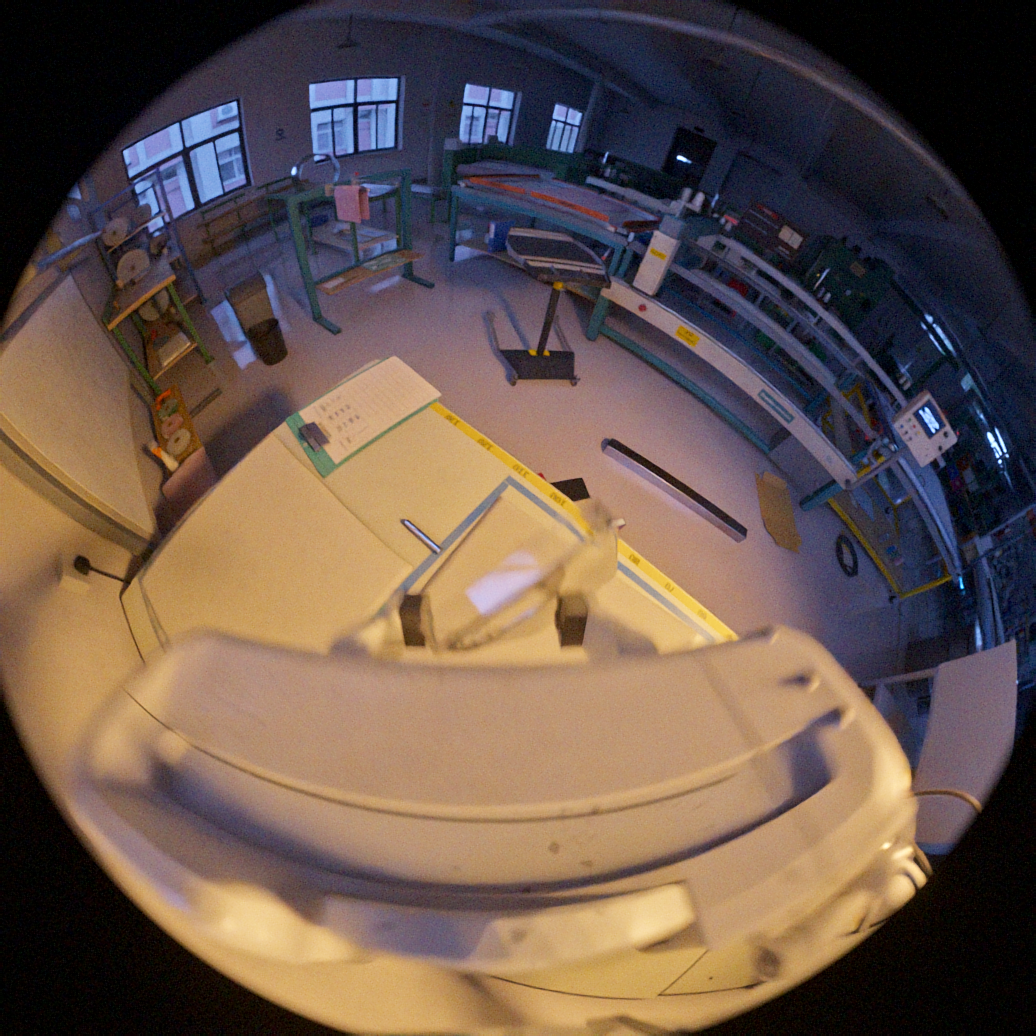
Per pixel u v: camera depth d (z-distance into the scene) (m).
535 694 0.064
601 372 2.099
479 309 2.242
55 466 0.200
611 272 1.890
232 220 2.542
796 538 1.746
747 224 3.268
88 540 0.339
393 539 0.571
